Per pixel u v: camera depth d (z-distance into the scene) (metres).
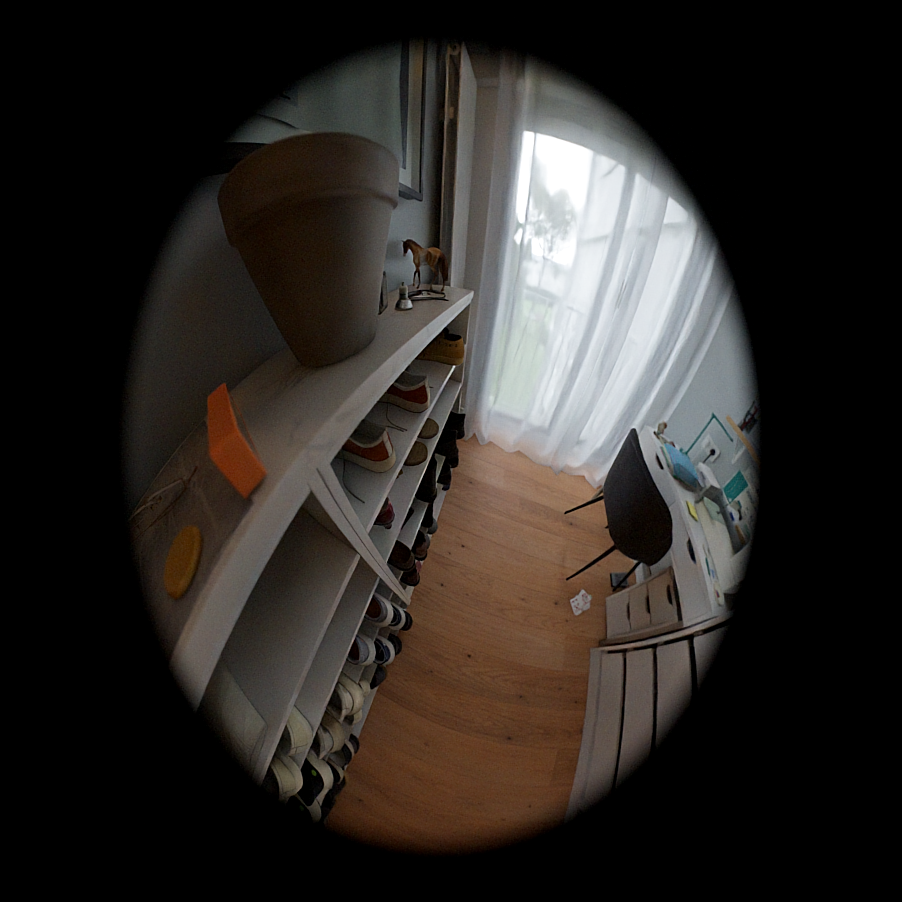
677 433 0.763
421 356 0.656
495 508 1.307
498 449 1.651
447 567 1.059
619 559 1.006
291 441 0.144
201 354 0.141
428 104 0.299
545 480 1.464
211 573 0.066
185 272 0.078
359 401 0.203
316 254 0.129
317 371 0.221
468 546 1.141
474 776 0.383
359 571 0.395
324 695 0.221
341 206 0.113
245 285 0.178
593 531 1.169
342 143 0.072
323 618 0.212
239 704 0.086
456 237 0.735
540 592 0.952
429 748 0.477
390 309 0.408
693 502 0.438
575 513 1.272
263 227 0.087
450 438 0.854
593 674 0.581
